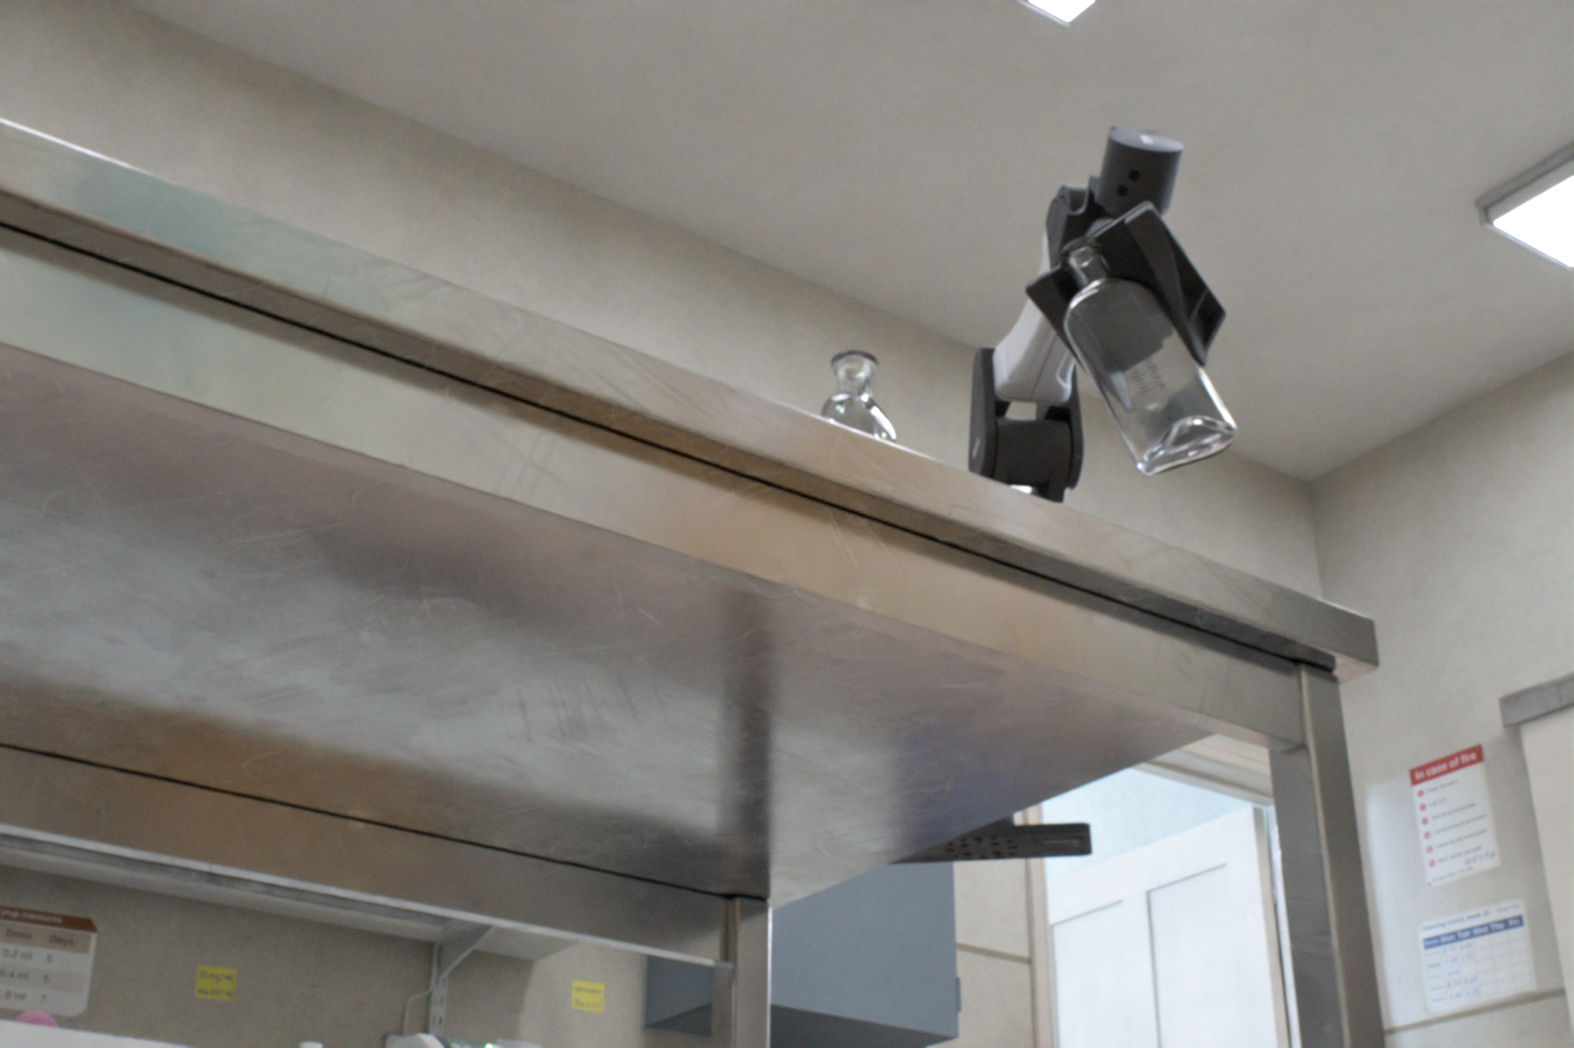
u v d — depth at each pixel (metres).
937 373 4.723
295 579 1.252
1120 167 1.517
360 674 1.386
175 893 3.170
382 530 1.191
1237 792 4.913
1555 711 4.516
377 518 1.177
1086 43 3.866
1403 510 5.116
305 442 0.975
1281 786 1.329
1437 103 4.015
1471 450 4.990
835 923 3.576
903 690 1.402
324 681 1.398
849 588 1.139
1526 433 4.866
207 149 3.773
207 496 1.155
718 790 1.588
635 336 4.217
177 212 0.947
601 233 4.273
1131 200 1.522
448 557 1.222
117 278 0.943
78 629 1.323
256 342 0.974
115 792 1.549
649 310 4.269
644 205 4.342
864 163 4.205
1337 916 1.268
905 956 3.639
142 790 1.562
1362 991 1.254
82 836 1.522
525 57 3.918
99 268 0.940
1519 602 4.744
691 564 1.090
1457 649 4.855
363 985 3.319
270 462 1.118
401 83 3.990
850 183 4.266
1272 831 5.003
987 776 1.554
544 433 1.055
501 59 3.923
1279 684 1.331
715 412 1.097
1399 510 5.127
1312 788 1.307
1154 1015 5.116
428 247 3.989
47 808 1.515
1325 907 1.270
